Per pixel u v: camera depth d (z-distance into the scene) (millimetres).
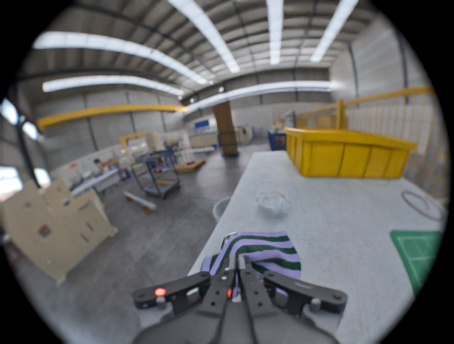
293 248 131
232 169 2638
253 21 3318
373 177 175
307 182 290
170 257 788
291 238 150
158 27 2746
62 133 3486
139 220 1324
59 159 3584
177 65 8450
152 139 5678
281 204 236
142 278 557
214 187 1953
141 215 1439
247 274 61
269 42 5504
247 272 62
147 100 12619
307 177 316
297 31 3277
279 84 11670
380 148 130
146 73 7691
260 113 8194
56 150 3181
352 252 75
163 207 1592
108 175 2318
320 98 9881
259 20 3132
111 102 7802
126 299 345
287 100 12435
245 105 15516
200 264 141
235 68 10872
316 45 4014
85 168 6302
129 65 5357
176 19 2602
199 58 8065
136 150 12381
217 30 4401
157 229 1144
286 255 122
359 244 76
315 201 209
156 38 3779
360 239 81
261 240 143
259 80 12538
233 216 236
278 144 3588
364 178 200
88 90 4535
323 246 111
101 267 530
